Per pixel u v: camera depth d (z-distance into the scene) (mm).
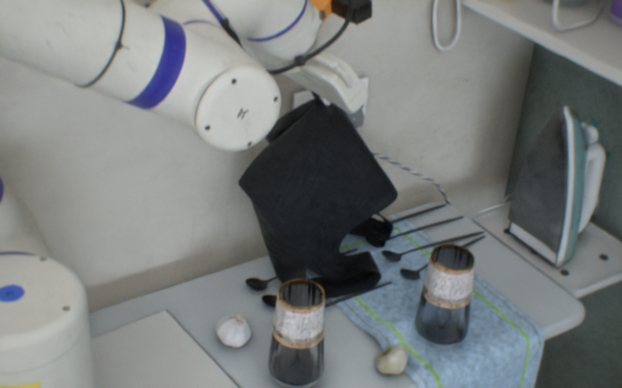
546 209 1603
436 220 1703
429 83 1694
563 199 1563
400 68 1638
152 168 1458
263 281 1522
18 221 1148
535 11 1541
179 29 978
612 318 1800
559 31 1474
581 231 1746
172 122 1437
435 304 1353
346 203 1465
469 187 1898
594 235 1736
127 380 1320
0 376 983
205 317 1447
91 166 1397
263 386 1329
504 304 1504
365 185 1461
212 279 1527
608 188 1728
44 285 1041
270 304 1473
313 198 1415
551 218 1598
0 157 1311
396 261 1585
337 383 1341
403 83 1660
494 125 1848
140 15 945
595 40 1451
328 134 1383
